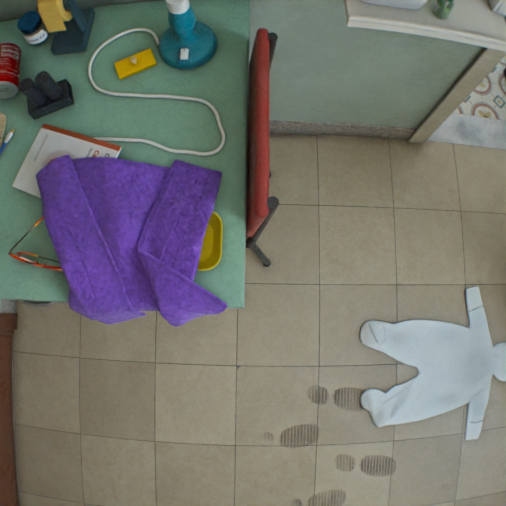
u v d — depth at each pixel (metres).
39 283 0.715
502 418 1.381
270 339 1.436
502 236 1.492
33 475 1.349
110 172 0.713
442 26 0.635
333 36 0.952
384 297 1.457
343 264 1.475
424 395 1.393
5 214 0.735
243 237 0.727
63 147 0.741
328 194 1.515
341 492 1.348
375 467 1.362
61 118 0.765
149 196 0.728
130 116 0.764
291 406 1.400
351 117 1.402
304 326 1.442
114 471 1.359
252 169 0.705
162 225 0.706
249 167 0.751
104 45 0.788
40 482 1.345
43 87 0.690
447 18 0.638
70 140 0.742
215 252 0.716
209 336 1.437
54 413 1.390
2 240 0.727
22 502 1.329
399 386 1.399
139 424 1.388
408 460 1.364
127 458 1.367
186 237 0.699
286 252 1.482
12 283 0.714
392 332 1.429
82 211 0.696
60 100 0.738
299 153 1.539
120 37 0.794
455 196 1.516
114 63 0.775
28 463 1.356
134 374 1.416
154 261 0.693
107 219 0.693
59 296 0.711
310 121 1.451
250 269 1.473
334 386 1.410
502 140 1.557
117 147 0.725
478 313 1.437
